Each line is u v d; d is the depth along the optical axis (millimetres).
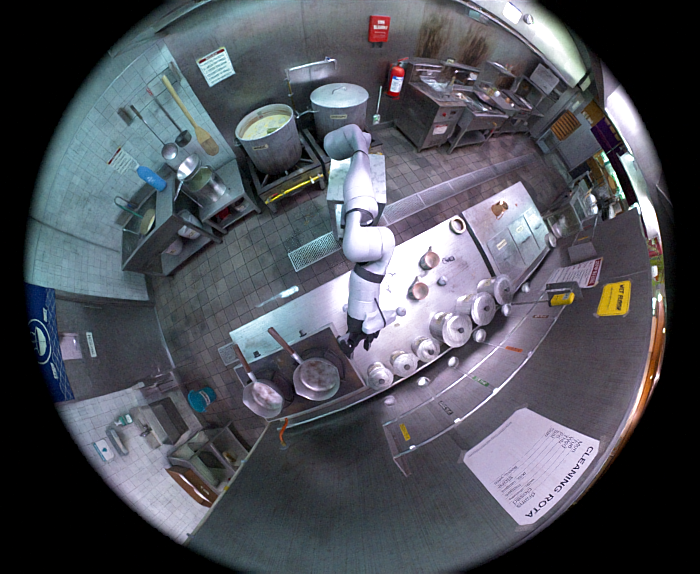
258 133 1129
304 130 1552
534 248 995
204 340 1587
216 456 882
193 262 1730
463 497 125
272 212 1841
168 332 1569
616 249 251
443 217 1874
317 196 1879
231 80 722
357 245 341
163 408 789
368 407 714
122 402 479
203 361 1542
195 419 1254
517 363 428
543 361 336
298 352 758
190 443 890
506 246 987
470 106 1344
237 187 1403
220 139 1175
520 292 847
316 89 1090
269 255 1763
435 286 940
